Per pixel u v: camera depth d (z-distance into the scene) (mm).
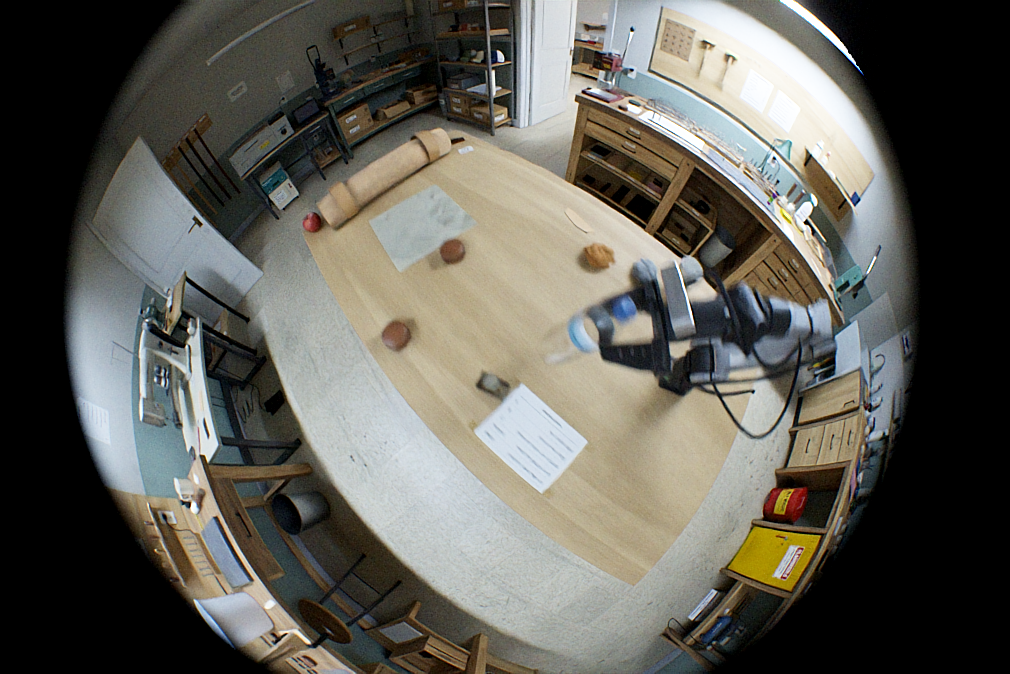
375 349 576
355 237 749
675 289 239
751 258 1062
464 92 2290
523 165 869
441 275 661
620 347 290
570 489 416
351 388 1389
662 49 915
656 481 395
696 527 795
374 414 1318
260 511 753
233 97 1089
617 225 720
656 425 457
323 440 1225
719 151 1030
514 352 561
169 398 557
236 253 1487
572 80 3881
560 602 696
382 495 1088
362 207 817
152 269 665
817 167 462
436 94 2906
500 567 871
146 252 555
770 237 857
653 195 1486
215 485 361
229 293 1593
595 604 645
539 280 641
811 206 629
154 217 541
